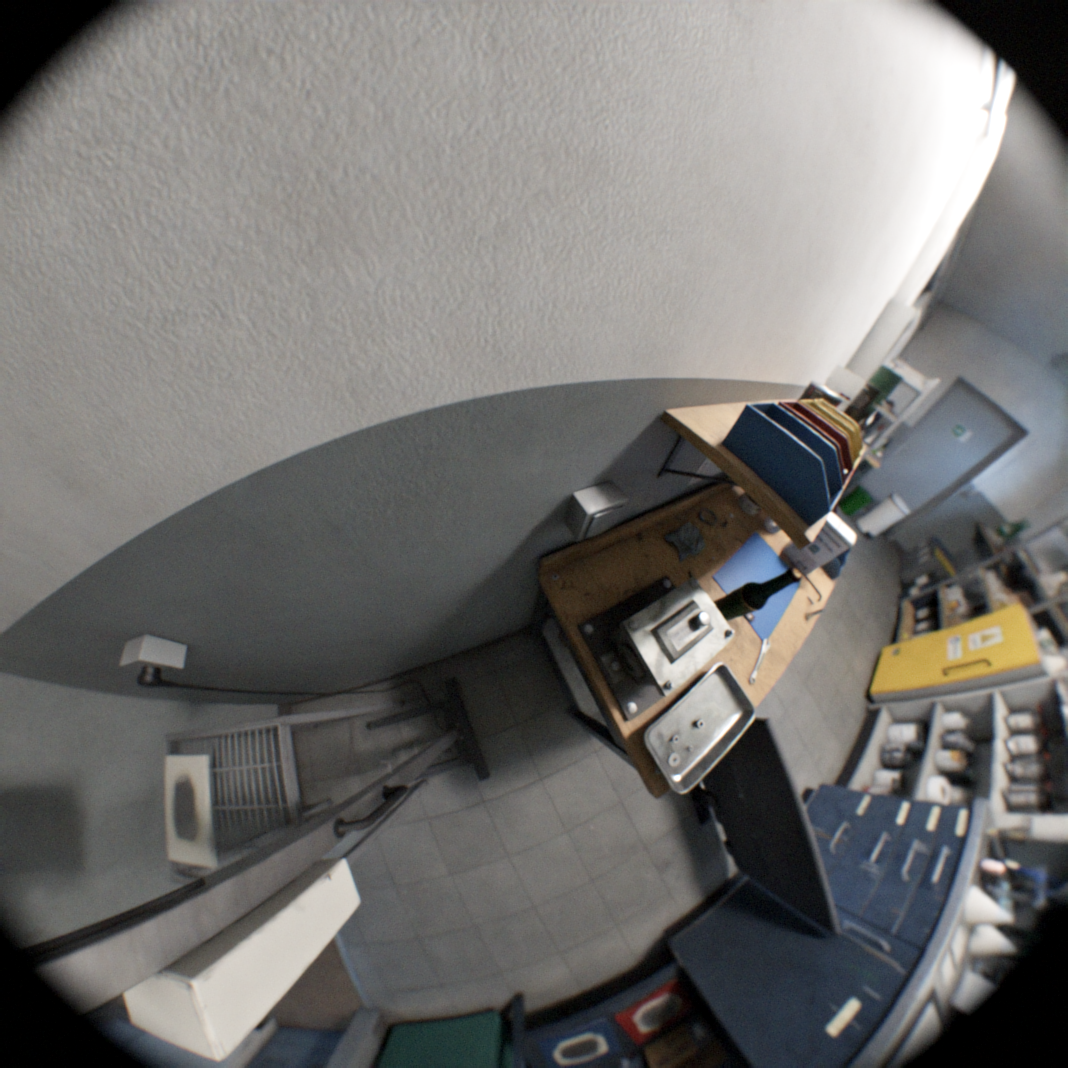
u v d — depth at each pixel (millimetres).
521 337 163
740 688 336
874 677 757
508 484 297
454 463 237
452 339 145
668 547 583
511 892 469
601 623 462
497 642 1209
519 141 56
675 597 380
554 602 502
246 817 338
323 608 332
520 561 496
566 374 205
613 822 665
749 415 204
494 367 175
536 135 54
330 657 522
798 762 656
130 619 128
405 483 229
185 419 84
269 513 173
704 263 140
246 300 67
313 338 103
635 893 429
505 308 140
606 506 351
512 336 160
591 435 286
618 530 531
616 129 52
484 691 1065
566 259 122
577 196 87
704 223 108
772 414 230
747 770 498
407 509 257
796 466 173
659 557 566
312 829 143
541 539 455
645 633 345
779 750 408
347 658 577
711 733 311
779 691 931
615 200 92
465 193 74
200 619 207
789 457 177
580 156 66
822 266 144
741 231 113
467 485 269
